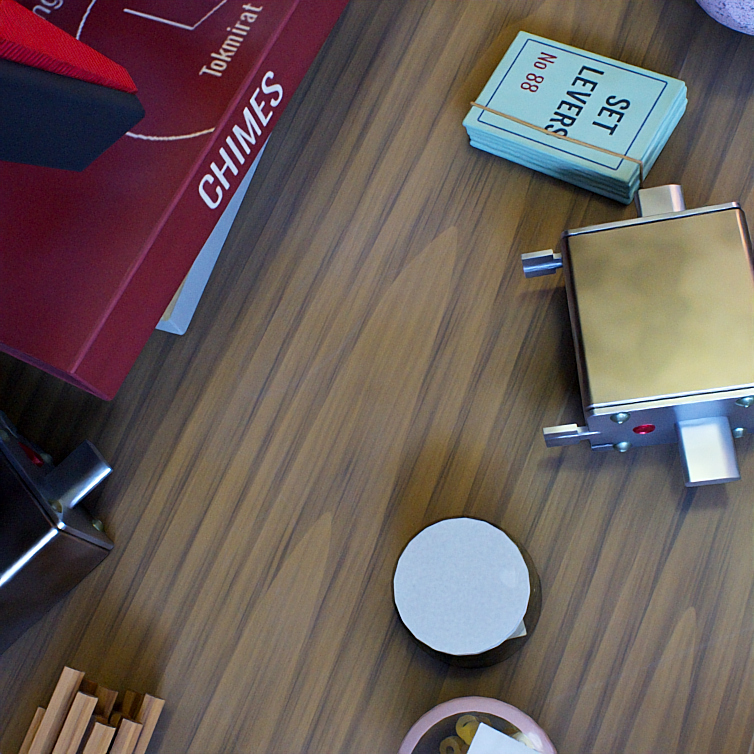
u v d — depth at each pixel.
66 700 0.242
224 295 0.305
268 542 0.273
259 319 0.299
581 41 0.307
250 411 0.289
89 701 0.239
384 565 0.263
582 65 0.289
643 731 0.233
